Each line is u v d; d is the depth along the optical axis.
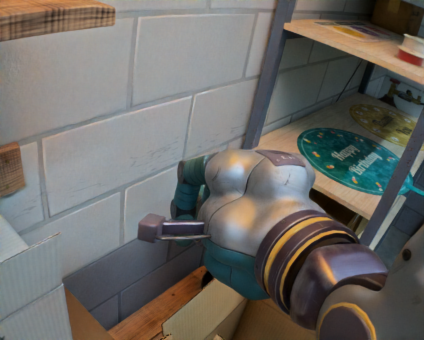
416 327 0.162
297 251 0.266
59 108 0.637
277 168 0.320
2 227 0.533
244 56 0.995
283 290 0.274
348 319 0.197
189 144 1.002
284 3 0.942
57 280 0.456
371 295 0.193
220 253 0.320
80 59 0.620
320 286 0.238
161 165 0.953
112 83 0.702
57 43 0.570
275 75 1.067
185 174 0.423
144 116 0.816
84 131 0.708
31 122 0.605
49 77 0.591
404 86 2.264
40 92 0.591
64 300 0.491
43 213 0.724
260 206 0.322
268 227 0.303
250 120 1.151
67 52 0.593
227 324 0.800
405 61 0.882
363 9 1.493
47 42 0.555
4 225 0.537
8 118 0.567
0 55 0.504
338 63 1.555
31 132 0.615
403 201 1.882
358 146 1.339
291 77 1.270
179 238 0.313
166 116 0.873
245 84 1.067
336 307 0.209
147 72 0.757
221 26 0.860
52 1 0.304
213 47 0.878
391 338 0.173
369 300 0.192
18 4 0.283
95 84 0.673
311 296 0.243
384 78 2.339
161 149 0.920
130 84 0.742
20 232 0.700
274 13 0.998
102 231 0.900
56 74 0.598
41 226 0.738
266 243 0.289
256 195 0.327
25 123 0.597
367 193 1.081
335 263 0.244
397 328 0.172
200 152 1.067
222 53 0.916
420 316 0.161
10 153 0.580
